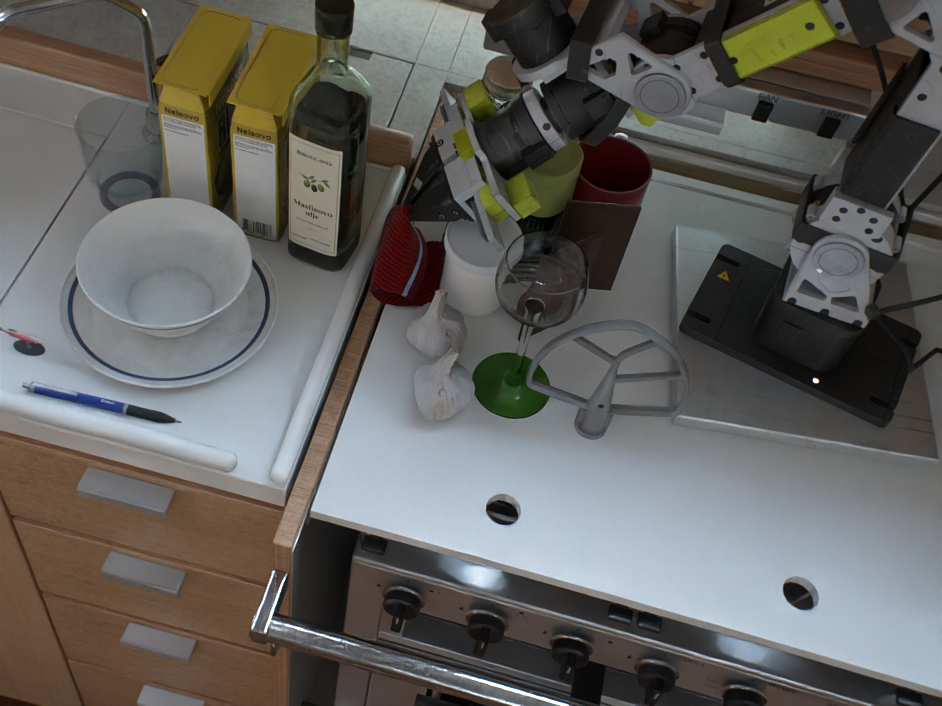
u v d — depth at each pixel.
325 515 0.947
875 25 0.797
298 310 1.069
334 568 1.337
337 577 1.408
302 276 1.094
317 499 0.953
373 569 1.024
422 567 1.017
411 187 1.045
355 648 0.929
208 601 1.187
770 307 1.050
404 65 1.291
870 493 1.027
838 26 0.820
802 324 1.038
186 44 1.016
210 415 0.988
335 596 1.453
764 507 1.003
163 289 1.046
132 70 1.179
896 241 0.958
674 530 0.978
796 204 1.284
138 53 1.246
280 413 0.998
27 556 1.204
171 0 1.306
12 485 1.075
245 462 0.965
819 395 1.060
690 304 1.100
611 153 1.140
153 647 1.271
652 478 1.007
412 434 1.003
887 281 1.165
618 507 0.985
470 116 1.019
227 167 1.105
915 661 0.934
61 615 1.320
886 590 0.970
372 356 1.048
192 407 0.991
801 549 0.983
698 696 1.138
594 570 0.946
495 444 1.007
